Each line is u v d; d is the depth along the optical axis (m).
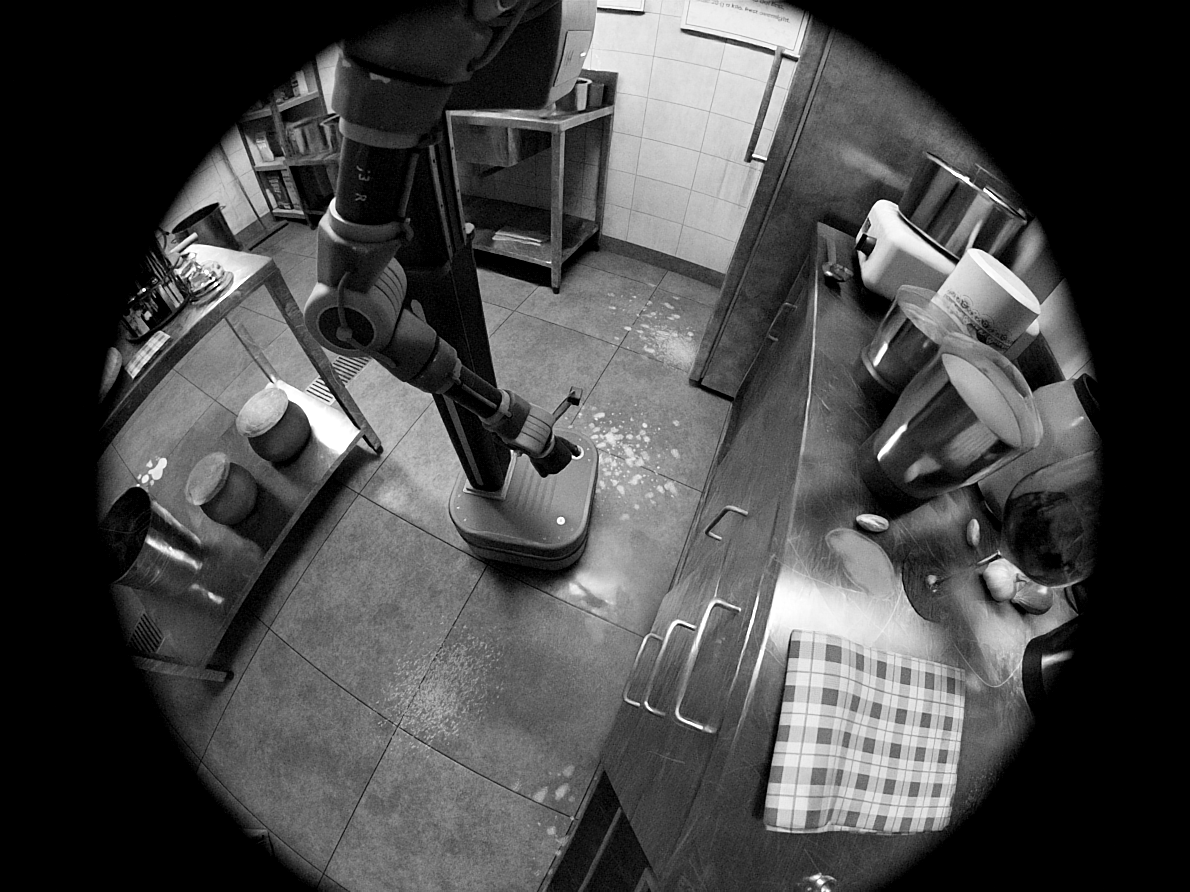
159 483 1.166
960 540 0.396
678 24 1.029
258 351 1.129
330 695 0.931
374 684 0.970
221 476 0.866
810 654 0.306
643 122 1.464
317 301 0.304
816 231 0.793
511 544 0.992
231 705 0.846
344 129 0.194
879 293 0.622
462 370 0.482
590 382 1.601
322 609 1.053
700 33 1.035
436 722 0.943
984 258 0.377
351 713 0.917
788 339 0.956
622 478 1.386
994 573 0.346
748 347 1.356
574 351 1.686
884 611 0.345
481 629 1.089
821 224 0.821
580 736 0.966
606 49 1.210
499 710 0.981
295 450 1.078
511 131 1.312
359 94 0.166
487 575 1.172
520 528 1.006
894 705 0.291
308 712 0.893
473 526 0.996
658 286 2.004
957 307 0.426
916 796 0.242
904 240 0.523
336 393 1.024
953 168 0.497
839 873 0.216
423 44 0.146
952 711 0.284
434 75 0.171
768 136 1.308
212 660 0.899
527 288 1.900
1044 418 0.332
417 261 0.456
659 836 0.300
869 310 0.629
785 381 0.742
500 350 1.655
